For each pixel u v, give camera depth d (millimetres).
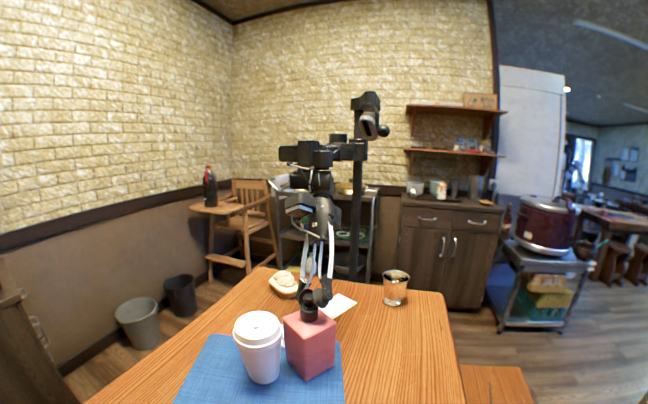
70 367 855
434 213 1498
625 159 3308
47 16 587
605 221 1546
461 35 1466
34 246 764
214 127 2073
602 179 4187
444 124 1693
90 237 1087
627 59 1182
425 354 477
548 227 1115
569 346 1038
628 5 597
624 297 1284
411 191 1578
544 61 2076
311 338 396
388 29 1640
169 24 1360
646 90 1474
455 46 1506
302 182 534
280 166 2214
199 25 1631
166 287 1576
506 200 1606
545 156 1463
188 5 1459
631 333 884
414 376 420
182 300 1526
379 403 366
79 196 1010
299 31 1858
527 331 1289
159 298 1595
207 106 1935
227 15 1861
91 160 1060
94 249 1112
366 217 2067
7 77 513
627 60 1196
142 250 1457
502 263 1761
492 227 1387
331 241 470
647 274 1303
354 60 1792
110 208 1196
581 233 2041
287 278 747
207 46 1780
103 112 1081
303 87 1975
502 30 1732
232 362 456
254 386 400
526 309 1335
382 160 1915
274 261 2468
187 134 1772
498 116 1516
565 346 1051
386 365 457
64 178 915
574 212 997
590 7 874
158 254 1595
